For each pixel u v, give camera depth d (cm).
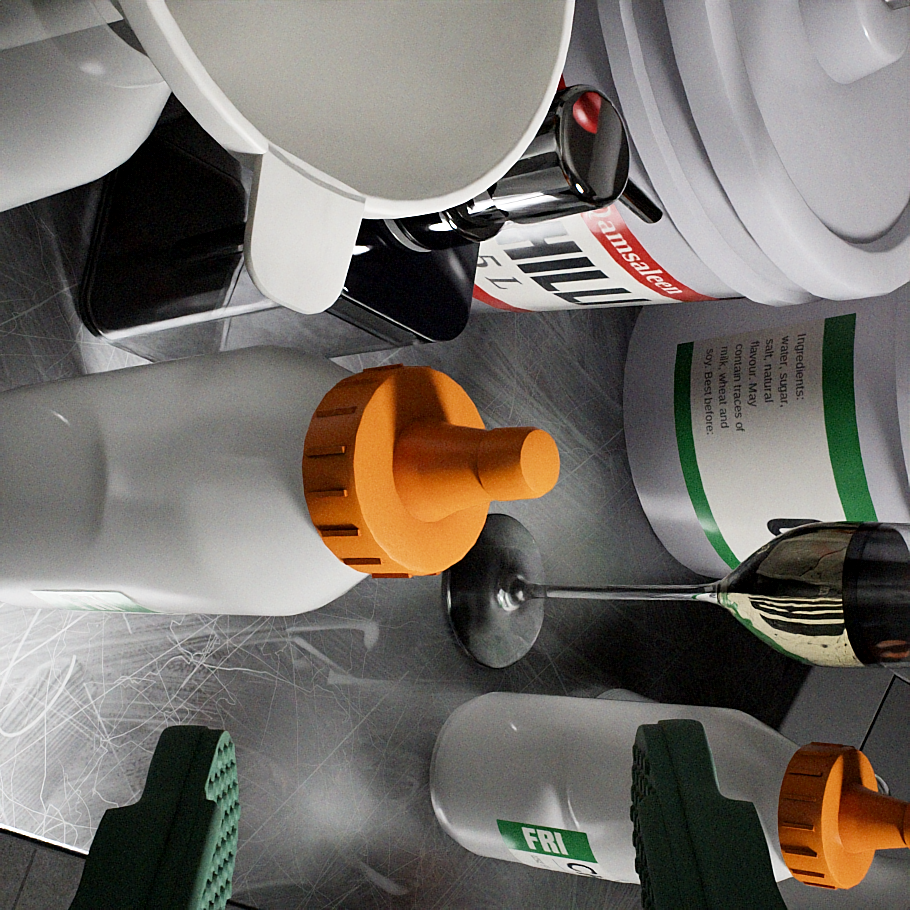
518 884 61.3
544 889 62.7
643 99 42.3
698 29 40.1
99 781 44.7
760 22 43.6
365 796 54.1
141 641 46.3
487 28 27.1
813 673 138.5
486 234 38.8
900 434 59.0
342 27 27.3
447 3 27.2
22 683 42.7
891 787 130.8
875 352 59.8
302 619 52.1
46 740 43.2
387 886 54.8
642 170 44.4
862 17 45.3
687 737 21.3
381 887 54.5
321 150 24.6
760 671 79.9
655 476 69.1
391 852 55.1
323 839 52.2
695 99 41.1
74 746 44.0
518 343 63.6
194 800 20.0
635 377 69.5
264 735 50.3
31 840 42.7
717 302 67.7
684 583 73.8
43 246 44.2
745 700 78.3
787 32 45.1
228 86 25.6
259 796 49.9
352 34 27.3
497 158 25.3
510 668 61.7
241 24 27.4
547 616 64.1
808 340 62.4
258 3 27.6
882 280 48.5
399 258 39.2
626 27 41.7
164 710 46.8
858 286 46.9
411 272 39.6
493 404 61.9
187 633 47.8
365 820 54.0
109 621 45.3
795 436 62.6
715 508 67.4
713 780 20.4
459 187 24.4
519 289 53.6
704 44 40.1
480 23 27.1
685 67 40.8
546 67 26.5
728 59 40.5
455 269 41.1
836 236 45.7
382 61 27.0
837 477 61.7
